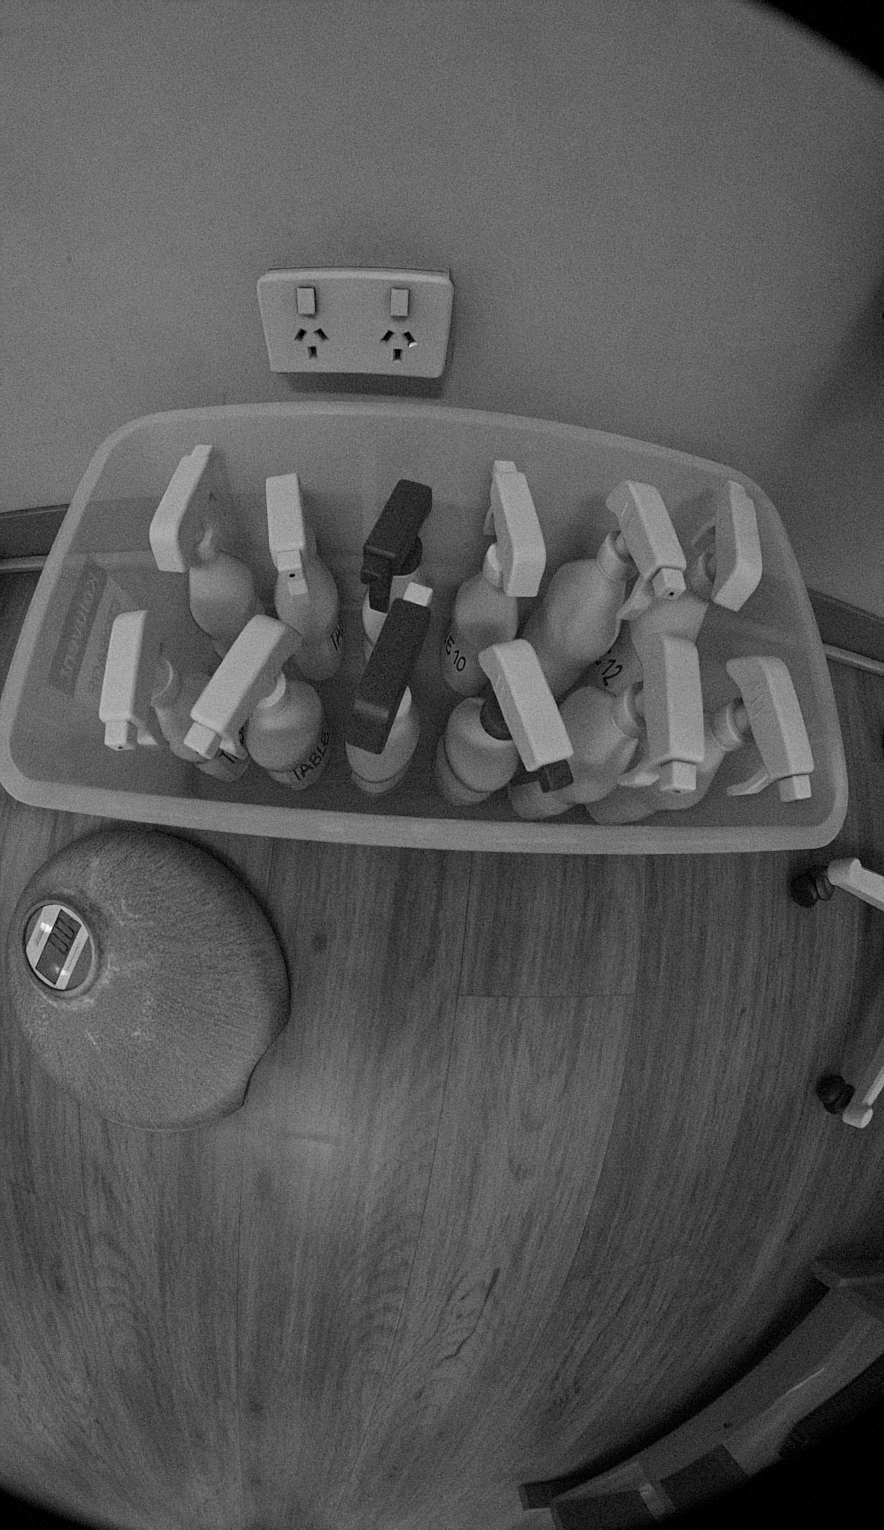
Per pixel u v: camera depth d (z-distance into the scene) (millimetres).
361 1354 283
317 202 178
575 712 326
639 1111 381
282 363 278
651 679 240
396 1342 291
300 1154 380
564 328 246
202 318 263
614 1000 418
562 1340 274
